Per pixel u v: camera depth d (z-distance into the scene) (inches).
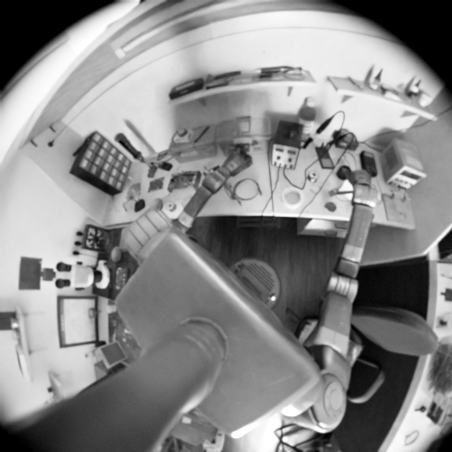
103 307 31.87
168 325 6.30
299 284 49.15
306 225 40.49
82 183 26.77
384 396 17.14
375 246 30.45
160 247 7.05
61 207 23.51
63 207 24.01
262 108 20.68
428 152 10.90
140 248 9.01
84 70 6.44
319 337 9.64
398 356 17.86
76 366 25.51
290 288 49.73
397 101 8.44
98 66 7.41
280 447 37.58
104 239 31.70
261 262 43.35
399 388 14.57
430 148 10.25
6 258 12.89
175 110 21.47
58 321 22.98
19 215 14.58
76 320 27.06
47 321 20.63
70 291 27.35
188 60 11.93
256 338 5.55
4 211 11.62
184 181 28.06
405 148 13.65
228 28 7.49
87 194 28.93
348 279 13.53
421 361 12.70
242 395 5.19
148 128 25.23
